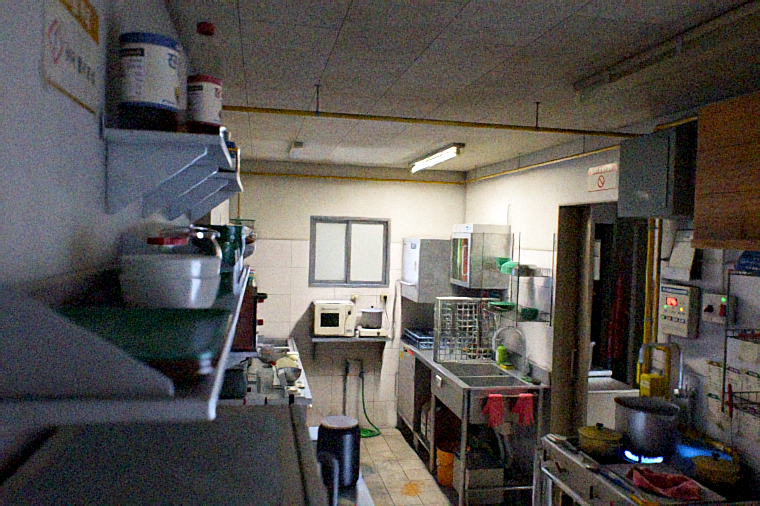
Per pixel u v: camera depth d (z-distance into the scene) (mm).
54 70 806
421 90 2593
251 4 1662
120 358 506
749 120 1873
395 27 1811
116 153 1083
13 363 490
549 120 3166
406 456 4998
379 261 5717
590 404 4067
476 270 4692
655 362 2984
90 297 988
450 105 2875
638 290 5836
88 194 984
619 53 1997
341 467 1959
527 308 4166
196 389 537
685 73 2209
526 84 2437
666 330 2826
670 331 2798
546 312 4123
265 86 2607
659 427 2611
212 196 2389
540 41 1899
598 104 2757
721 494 2403
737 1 1539
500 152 4421
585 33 1813
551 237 4078
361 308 5648
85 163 963
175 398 507
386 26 1805
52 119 807
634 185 2665
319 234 5631
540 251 4233
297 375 3793
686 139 2426
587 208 3941
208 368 545
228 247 1937
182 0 1648
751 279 2415
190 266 877
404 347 5515
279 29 1862
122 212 1230
